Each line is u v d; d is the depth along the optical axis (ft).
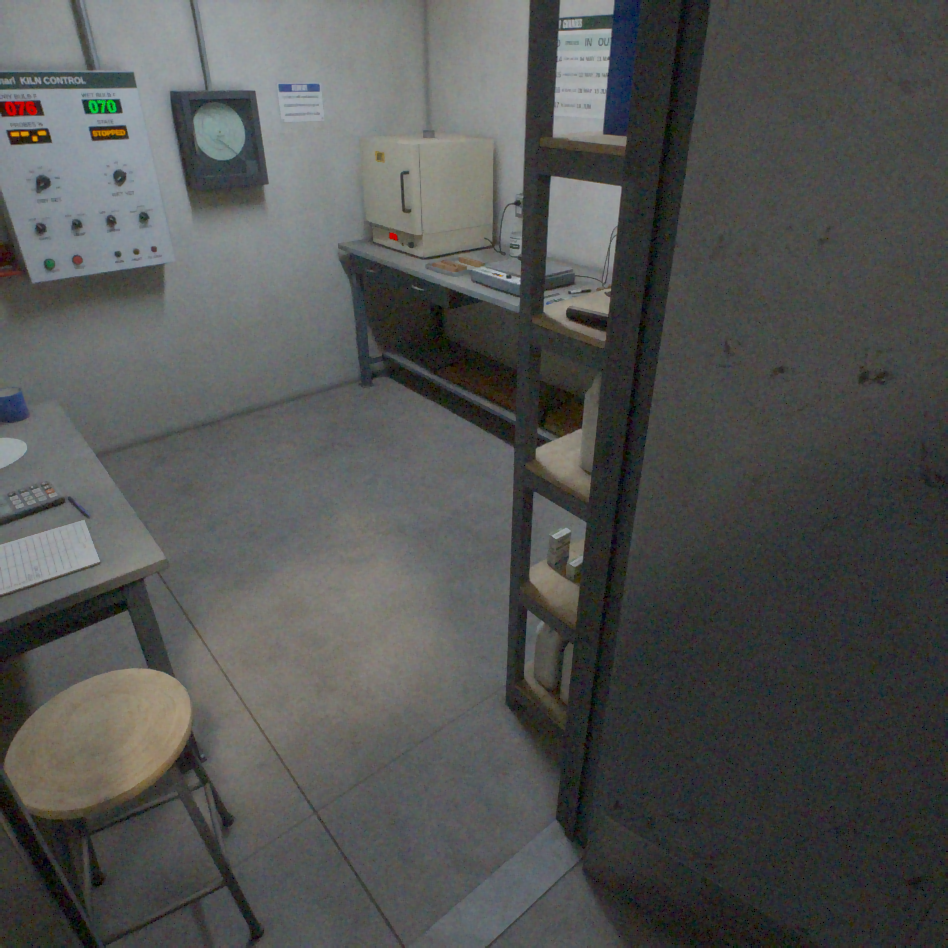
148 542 5.605
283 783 6.387
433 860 5.774
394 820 6.079
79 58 9.459
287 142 11.715
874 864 3.872
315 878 5.640
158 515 10.191
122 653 7.790
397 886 5.589
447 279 10.696
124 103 9.483
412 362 13.757
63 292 10.456
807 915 4.357
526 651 7.853
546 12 4.022
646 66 3.064
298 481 11.051
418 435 12.460
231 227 11.678
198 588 8.769
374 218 12.249
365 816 6.110
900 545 3.039
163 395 12.074
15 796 2.324
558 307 5.142
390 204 11.719
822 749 3.748
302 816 6.107
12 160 8.945
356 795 6.286
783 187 2.717
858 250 2.658
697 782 4.432
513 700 7.077
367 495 10.701
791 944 4.554
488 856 5.806
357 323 13.695
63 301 10.503
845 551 3.198
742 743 4.067
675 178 3.134
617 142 4.086
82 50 9.445
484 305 13.800
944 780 3.397
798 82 2.543
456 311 14.598
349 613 8.383
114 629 8.122
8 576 5.201
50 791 3.995
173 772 4.336
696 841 4.682
